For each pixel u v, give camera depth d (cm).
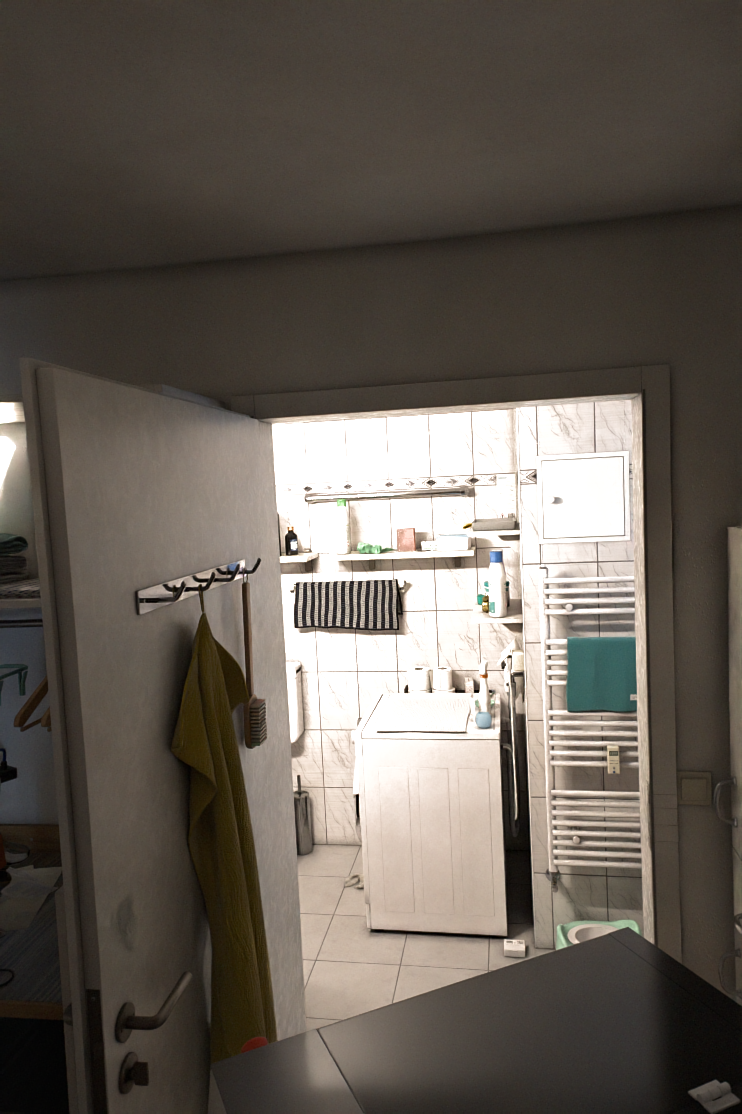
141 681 130.7
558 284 187.3
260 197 158.9
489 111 127.6
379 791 327.5
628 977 122.2
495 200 167.2
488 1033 111.3
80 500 114.0
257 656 190.7
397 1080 103.6
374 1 97.9
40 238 177.9
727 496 185.6
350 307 196.0
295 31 103.3
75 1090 156.0
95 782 115.7
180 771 144.9
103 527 120.1
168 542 142.8
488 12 101.4
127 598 126.8
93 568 116.8
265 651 197.0
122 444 127.0
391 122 129.5
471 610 394.7
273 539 213.5
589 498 298.5
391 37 105.6
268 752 196.9
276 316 199.3
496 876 322.6
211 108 122.2
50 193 152.7
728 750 191.0
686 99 127.8
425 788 324.0
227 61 109.5
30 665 220.0
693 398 184.8
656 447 185.6
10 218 165.1
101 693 118.0
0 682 187.7
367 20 101.7
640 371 184.6
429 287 192.3
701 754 192.1
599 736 296.3
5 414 194.3
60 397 109.9
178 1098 140.9
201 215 167.5
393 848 328.7
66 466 110.7
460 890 325.7
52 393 108.7
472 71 115.2
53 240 179.6
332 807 416.7
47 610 110.5
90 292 206.9
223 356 202.6
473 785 320.5
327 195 159.5
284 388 200.7
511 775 332.3
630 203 173.9
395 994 294.4
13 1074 187.1
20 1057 189.6
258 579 193.4
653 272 183.7
